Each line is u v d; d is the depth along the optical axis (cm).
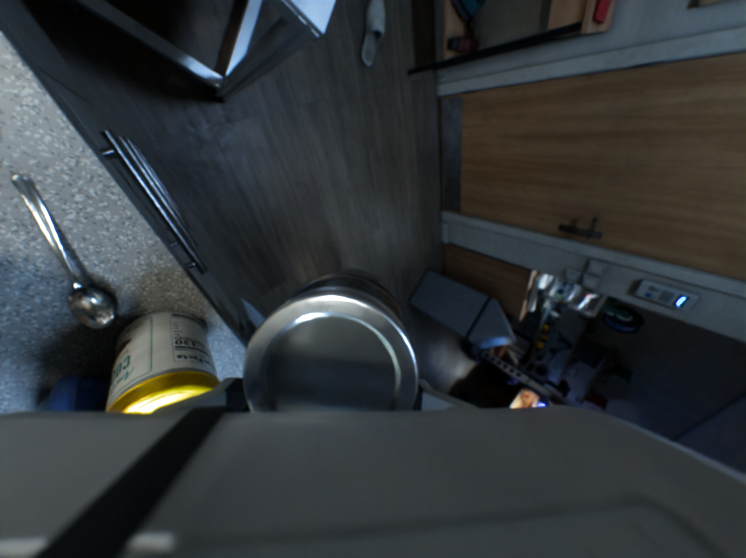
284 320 9.4
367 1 108.1
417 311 239.9
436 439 6.5
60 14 61.1
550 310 313.8
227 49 85.0
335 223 142.8
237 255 114.4
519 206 152.9
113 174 21.1
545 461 5.9
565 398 408.4
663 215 105.0
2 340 19.4
